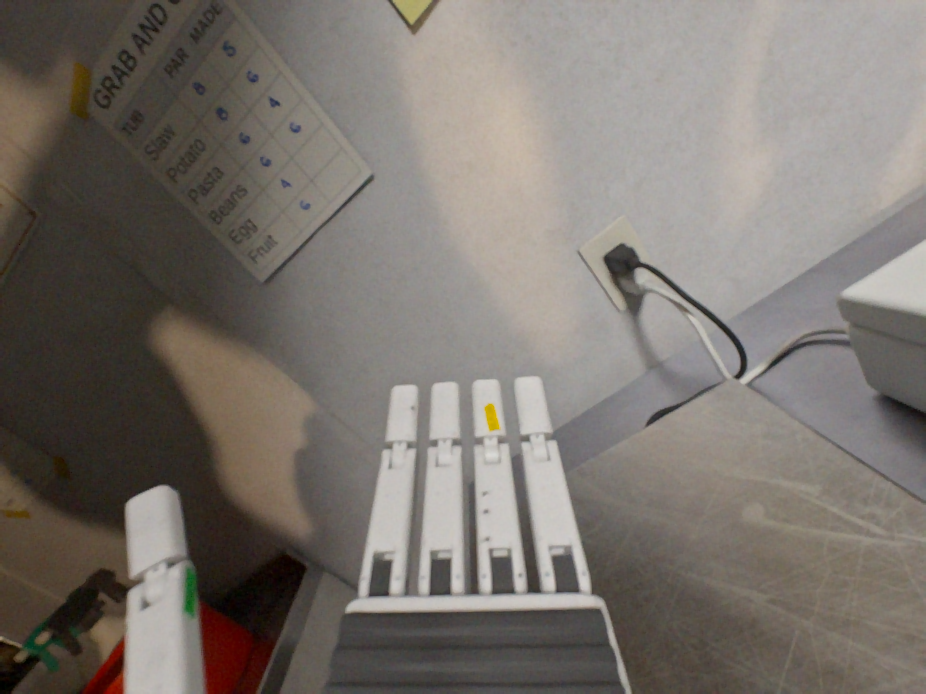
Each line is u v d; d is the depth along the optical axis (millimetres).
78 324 489
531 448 138
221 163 402
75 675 910
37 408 549
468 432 564
